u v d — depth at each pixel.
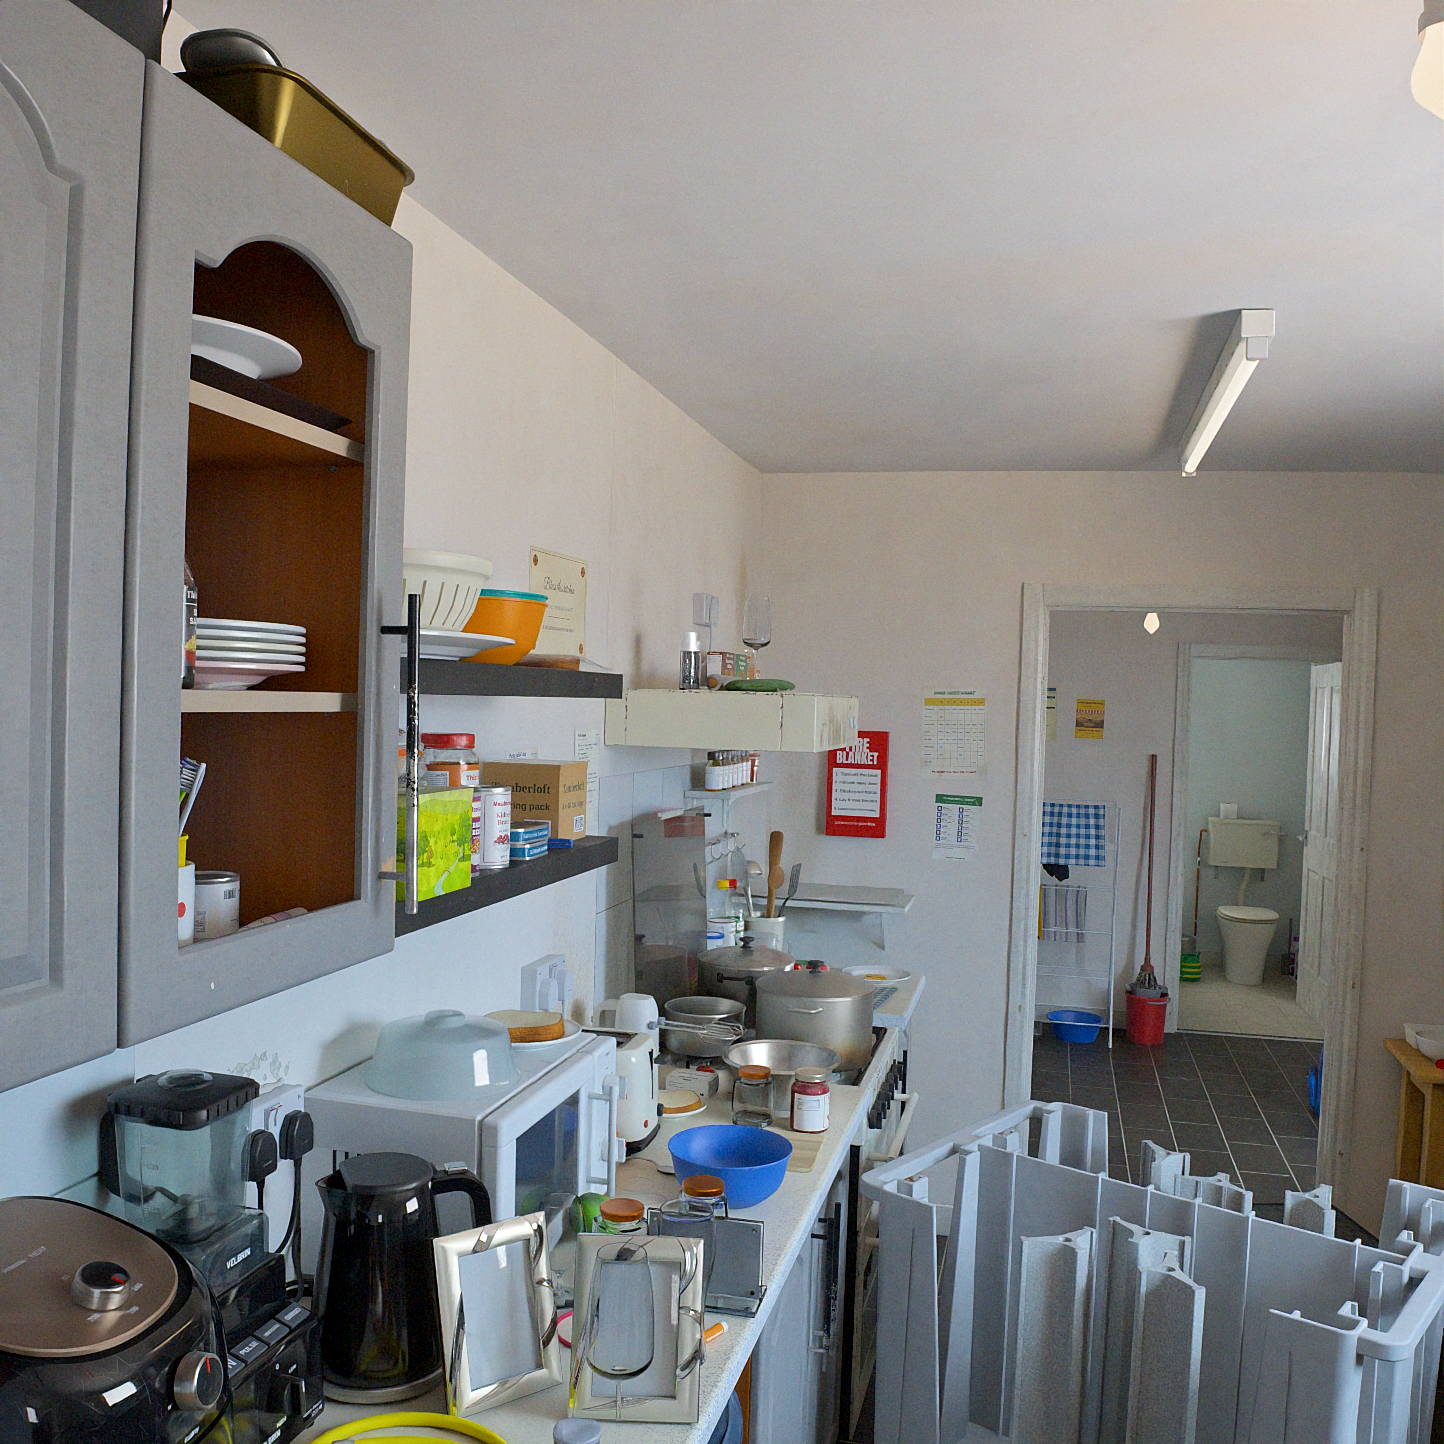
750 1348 1.587
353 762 1.270
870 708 4.092
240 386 1.065
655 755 3.156
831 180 1.791
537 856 1.860
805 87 1.505
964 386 2.928
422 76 1.495
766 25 1.361
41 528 0.807
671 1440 1.337
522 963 2.395
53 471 0.820
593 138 1.664
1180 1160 2.545
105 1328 0.988
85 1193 1.283
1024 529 3.961
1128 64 1.420
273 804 1.294
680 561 3.305
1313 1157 4.822
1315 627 6.510
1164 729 6.709
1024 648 3.952
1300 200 1.793
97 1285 1.007
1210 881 8.545
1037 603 3.946
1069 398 3.003
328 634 1.275
